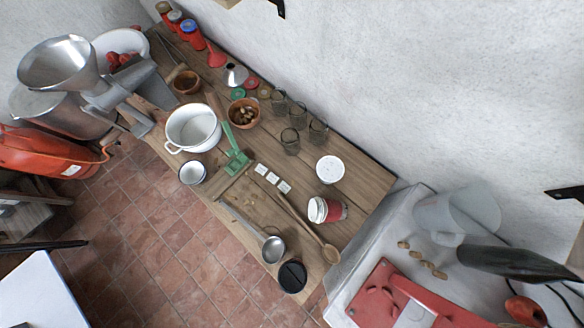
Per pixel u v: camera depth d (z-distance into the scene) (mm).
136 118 762
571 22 220
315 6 434
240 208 696
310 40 522
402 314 527
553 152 327
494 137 376
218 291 1309
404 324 520
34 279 1159
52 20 1168
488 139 387
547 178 365
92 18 1283
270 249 645
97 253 1417
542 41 245
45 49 552
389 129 570
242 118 795
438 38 319
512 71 286
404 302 526
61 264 1400
